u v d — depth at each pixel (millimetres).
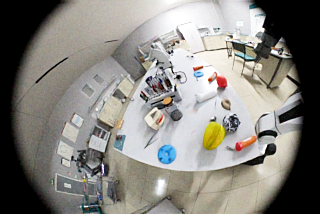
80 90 1745
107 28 646
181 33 1737
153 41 2545
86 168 811
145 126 448
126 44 2646
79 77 1591
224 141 158
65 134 915
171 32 1902
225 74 938
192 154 213
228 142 144
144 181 806
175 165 222
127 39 2337
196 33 1409
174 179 643
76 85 1514
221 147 155
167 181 665
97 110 2457
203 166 159
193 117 296
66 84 896
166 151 276
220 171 370
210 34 1105
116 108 2997
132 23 1115
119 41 2157
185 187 487
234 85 709
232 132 148
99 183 626
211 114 246
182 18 954
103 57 2477
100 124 2577
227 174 276
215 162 140
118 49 2880
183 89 434
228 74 876
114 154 1663
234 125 136
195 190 387
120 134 580
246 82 476
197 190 373
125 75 4409
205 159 171
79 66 1112
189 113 320
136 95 856
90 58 1435
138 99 746
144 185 749
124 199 584
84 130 1801
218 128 150
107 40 1315
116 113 3015
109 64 3189
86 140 1766
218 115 222
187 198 345
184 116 328
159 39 2402
